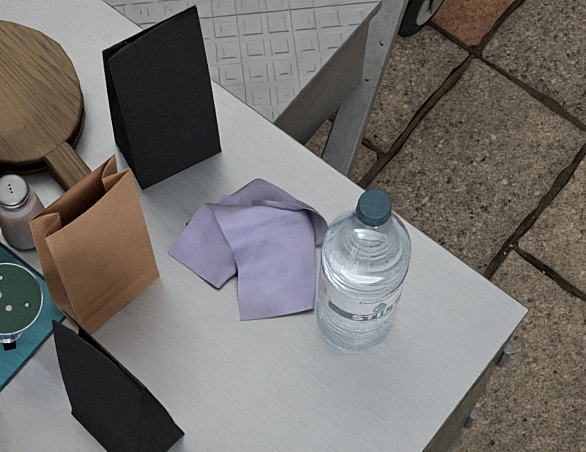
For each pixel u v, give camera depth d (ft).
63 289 4.867
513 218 8.786
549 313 8.543
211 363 4.980
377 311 4.570
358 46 6.939
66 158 5.139
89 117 5.352
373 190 4.102
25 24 5.506
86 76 5.420
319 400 4.933
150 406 4.435
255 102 6.460
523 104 9.101
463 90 9.134
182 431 4.874
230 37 6.591
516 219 8.784
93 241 4.505
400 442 4.879
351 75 7.161
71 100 5.232
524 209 8.812
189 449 4.858
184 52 4.671
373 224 4.102
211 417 4.904
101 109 5.366
